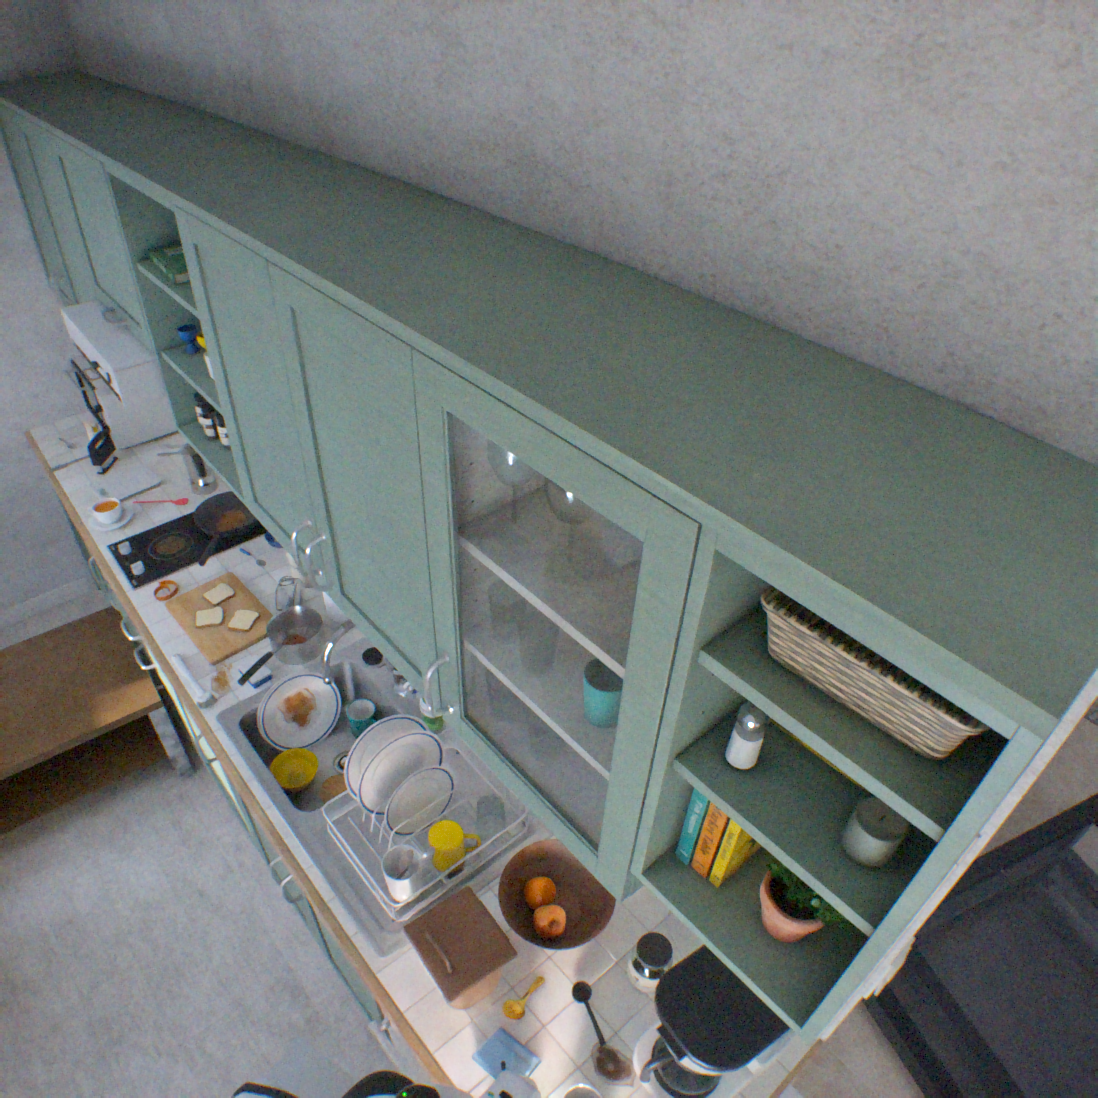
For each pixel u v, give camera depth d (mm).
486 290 952
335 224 1149
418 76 1214
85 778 2704
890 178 734
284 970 2383
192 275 1453
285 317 1181
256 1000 2307
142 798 2836
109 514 2600
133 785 2878
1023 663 490
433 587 1163
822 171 784
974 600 537
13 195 2678
